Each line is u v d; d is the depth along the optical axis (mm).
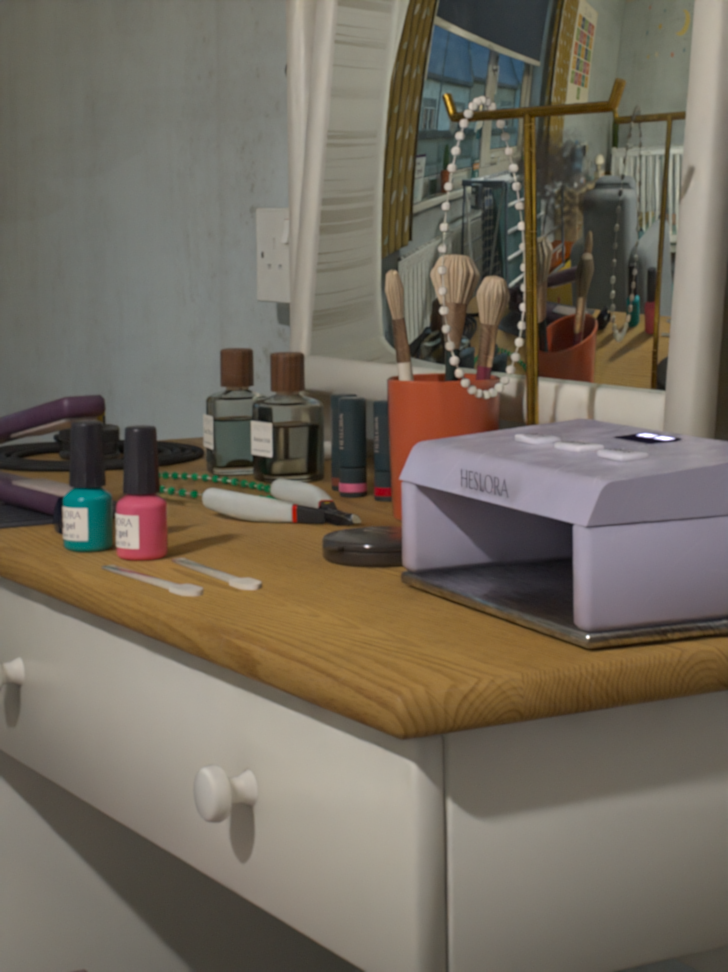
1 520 1486
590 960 1021
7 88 2729
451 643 1057
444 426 1448
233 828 1137
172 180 2298
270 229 2023
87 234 2507
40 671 1379
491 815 992
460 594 1149
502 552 1227
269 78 2096
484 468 1138
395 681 973
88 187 2502
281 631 1092
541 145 1520
